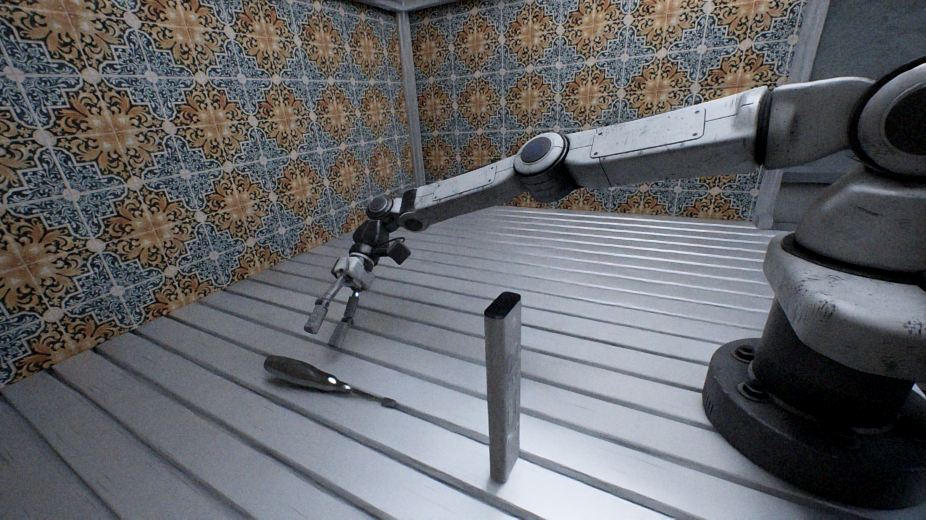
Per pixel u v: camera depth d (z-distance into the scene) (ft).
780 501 0.966
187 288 2.283
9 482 1.181
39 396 1.571
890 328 0.680
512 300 0.913
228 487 1.119
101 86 1.807
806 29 2.357
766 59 2.569
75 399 1.539
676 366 1.474
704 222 3.028
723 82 2.728
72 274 1.804
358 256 1.715
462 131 3.876
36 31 1.592
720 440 1.149
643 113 3.046
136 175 1.981
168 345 1.884
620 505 0.989
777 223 4.468
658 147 1.102
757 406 1.074
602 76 3.085
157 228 2.100
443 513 1.004
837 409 0.968
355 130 3.369
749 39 2.572
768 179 2.743
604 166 1.218
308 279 2.523
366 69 3.388
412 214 1.762
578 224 3.206
